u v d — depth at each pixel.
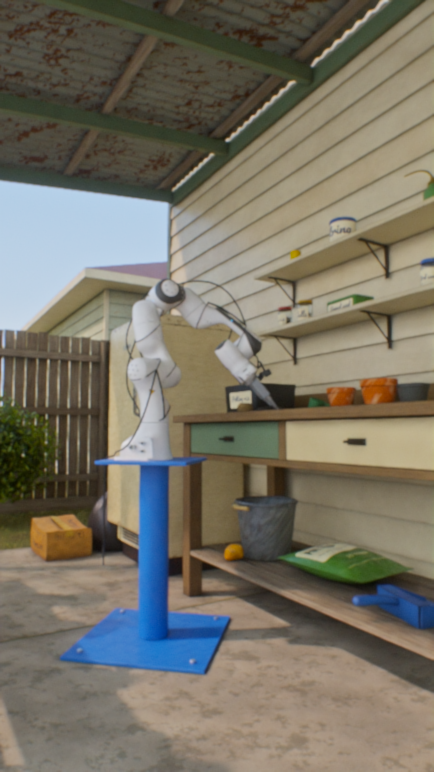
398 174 2.202
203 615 2.119
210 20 2.351
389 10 2.220
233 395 2.520
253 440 2.008
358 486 2.323
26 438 4.151
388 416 1.454
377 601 1.495
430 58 2.071
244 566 2.124
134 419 2.889
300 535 2.653
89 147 3.307
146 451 1.911
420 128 2.108
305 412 1.681
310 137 2.728
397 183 2.200
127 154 3.535
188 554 2.414
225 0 2.231
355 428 1.548
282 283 2.808
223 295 3.428
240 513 2.283
